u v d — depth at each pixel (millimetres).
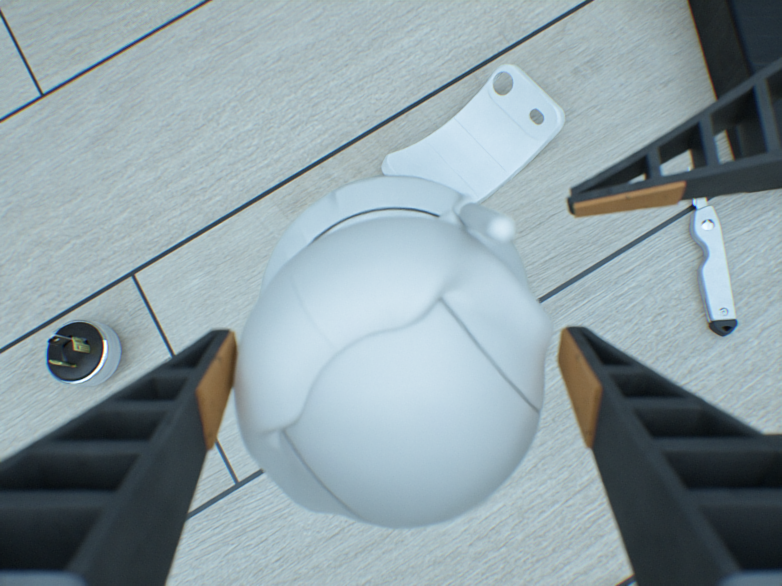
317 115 595
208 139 601
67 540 84
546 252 544
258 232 574
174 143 604
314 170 583
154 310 567
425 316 111
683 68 570
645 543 90
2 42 650
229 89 611
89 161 608
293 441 117
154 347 559
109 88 625
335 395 110
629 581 479
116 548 78
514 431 116
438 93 588
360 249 116
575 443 506
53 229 596
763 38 502
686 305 522
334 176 579
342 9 619
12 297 584
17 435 553
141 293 572
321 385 111
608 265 536
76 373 517
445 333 110
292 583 503
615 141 560
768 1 509
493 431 112
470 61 592
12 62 643
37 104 629
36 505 81
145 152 605
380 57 603
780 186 146
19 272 589
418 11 610
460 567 493
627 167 145
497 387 112
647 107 564
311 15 621
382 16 613
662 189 140
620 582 480
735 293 520
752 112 139
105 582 75
